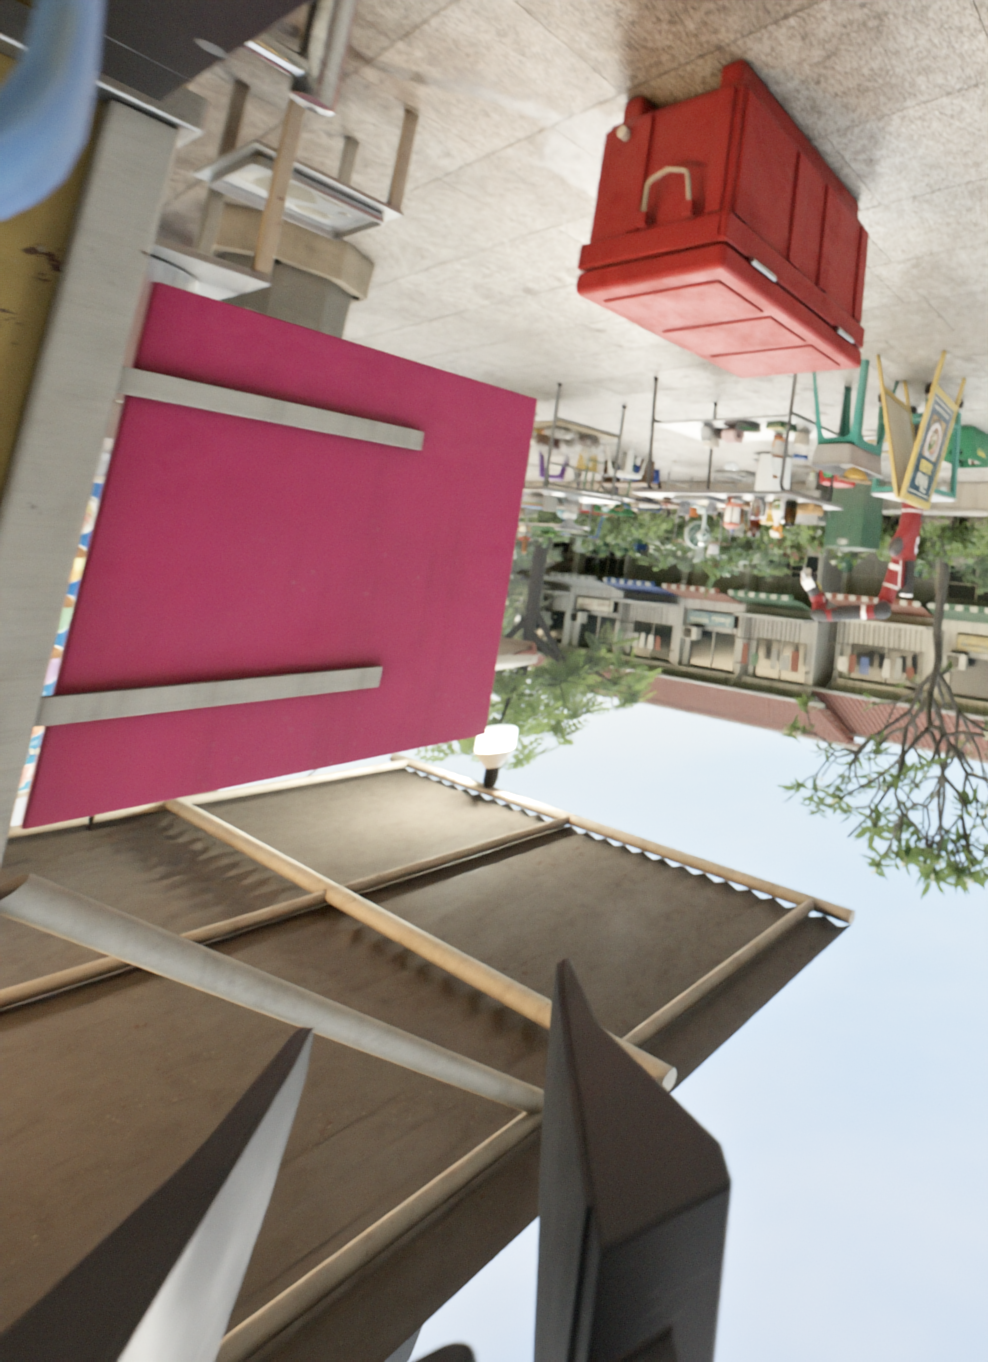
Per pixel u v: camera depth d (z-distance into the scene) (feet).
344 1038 1.795
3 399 1.258
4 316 1.257
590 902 4.124
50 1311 0.250
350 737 1.811
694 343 5.291
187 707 1.491
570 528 13.112
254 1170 0.337
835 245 5.259
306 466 1.706
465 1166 2.125
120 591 1.408
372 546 1.851
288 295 6.993
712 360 5.762
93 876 3.839
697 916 4.065
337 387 1.766
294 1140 2.260
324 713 1.754
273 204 4.214
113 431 3.732
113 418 3.729
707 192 4.064
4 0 1.212
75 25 0.232
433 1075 2.027
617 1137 0.342
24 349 1.280
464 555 2.094
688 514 11.565
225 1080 2.498
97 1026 2.672
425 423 1.976
